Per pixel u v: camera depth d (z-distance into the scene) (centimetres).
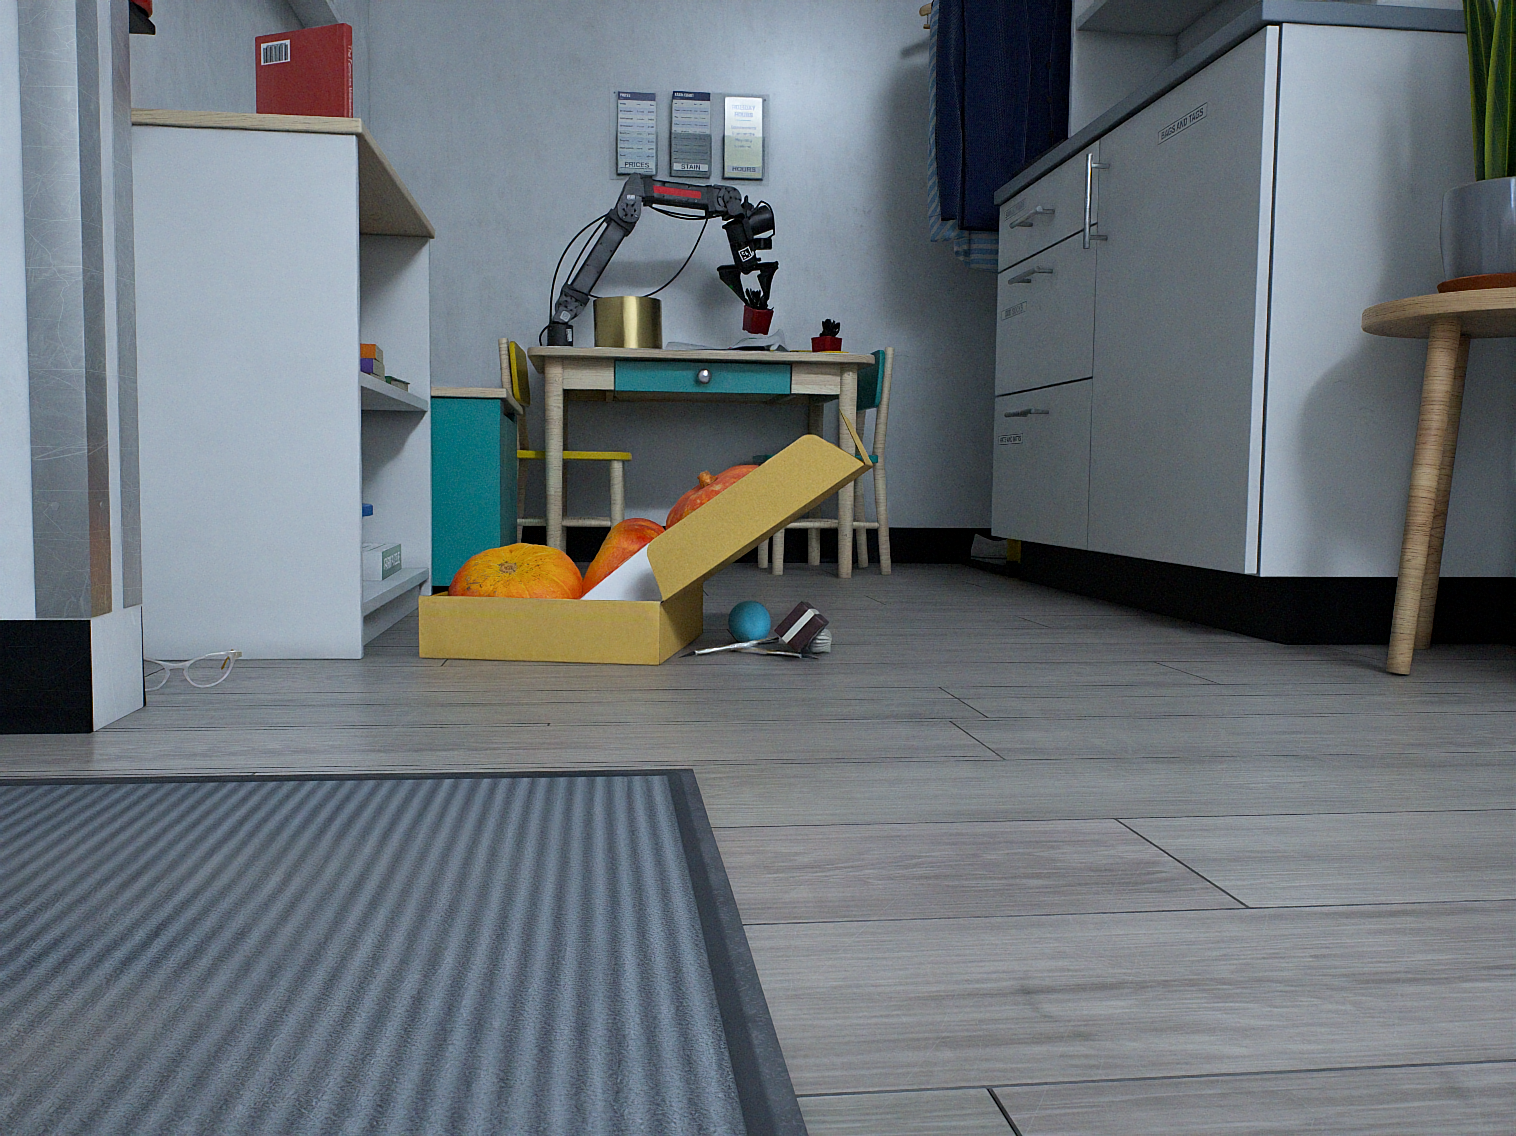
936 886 70.3
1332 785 95.1
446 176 322.5
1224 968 58.9
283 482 151.1
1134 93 210.1
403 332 213.4
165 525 149.8
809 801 88.6
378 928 61.0
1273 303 173.3
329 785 88.9
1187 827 83.0
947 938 62.4
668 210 330.1
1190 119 192.5
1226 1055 49.9
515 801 85.1
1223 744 109.6
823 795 90.3
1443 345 149.8
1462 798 91.6
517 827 78.8
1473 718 123.4
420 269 213.0
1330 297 174.2
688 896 66.2
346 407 151.4
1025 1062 49.1
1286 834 81.6
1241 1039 51.4
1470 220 151.9
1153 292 205.3
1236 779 96.7
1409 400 176.8
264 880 68.0
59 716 108.6
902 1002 54.6
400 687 134.0
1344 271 174.2
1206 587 201.4
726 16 328.3
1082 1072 48.4
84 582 108.2
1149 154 207.0
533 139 324.5
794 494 148.3
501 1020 50.9
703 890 67.2
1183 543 194.5
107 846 73.8
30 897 64.9
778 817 84.3
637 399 324.3
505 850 74.0
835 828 81.8
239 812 81.6
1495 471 179.2
